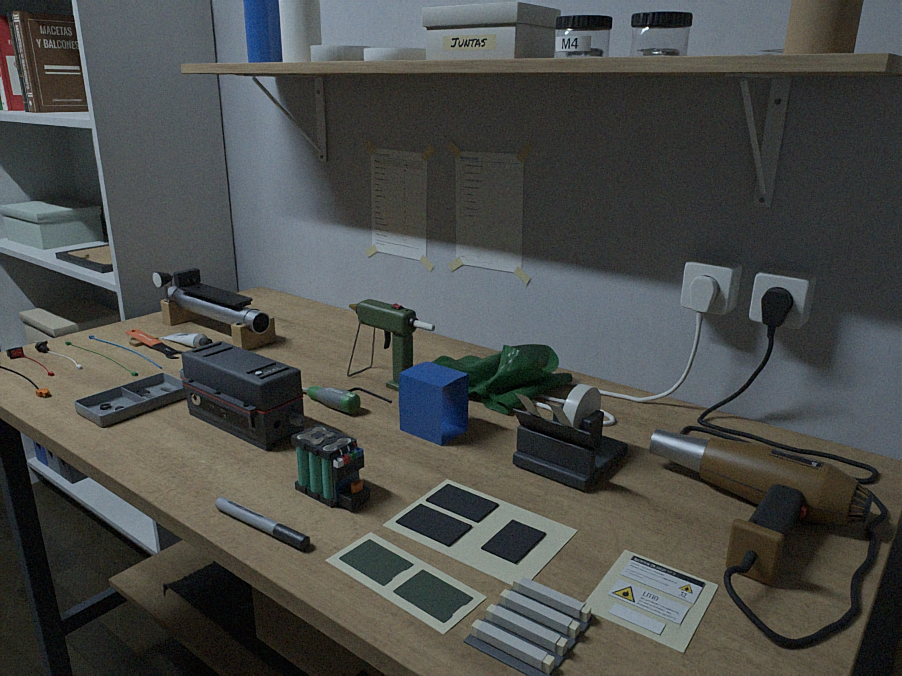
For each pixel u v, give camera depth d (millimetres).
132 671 1574
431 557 757
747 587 717
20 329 2172
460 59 978
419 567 739
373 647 639
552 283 1243
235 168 1713
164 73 1555
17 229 1999
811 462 814
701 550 773
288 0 1206
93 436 1007
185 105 1609
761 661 624
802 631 659
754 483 829
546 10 981
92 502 2048
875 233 920
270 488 883
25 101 1803
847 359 980
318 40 1245
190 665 1592
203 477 906
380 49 1073
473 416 1080
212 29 1622
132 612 1749
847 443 1009
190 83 1608
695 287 1024
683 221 1071
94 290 2319
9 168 2053
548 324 1271
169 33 1544
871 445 990
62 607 1764
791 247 987
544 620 657
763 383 1060
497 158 1244
